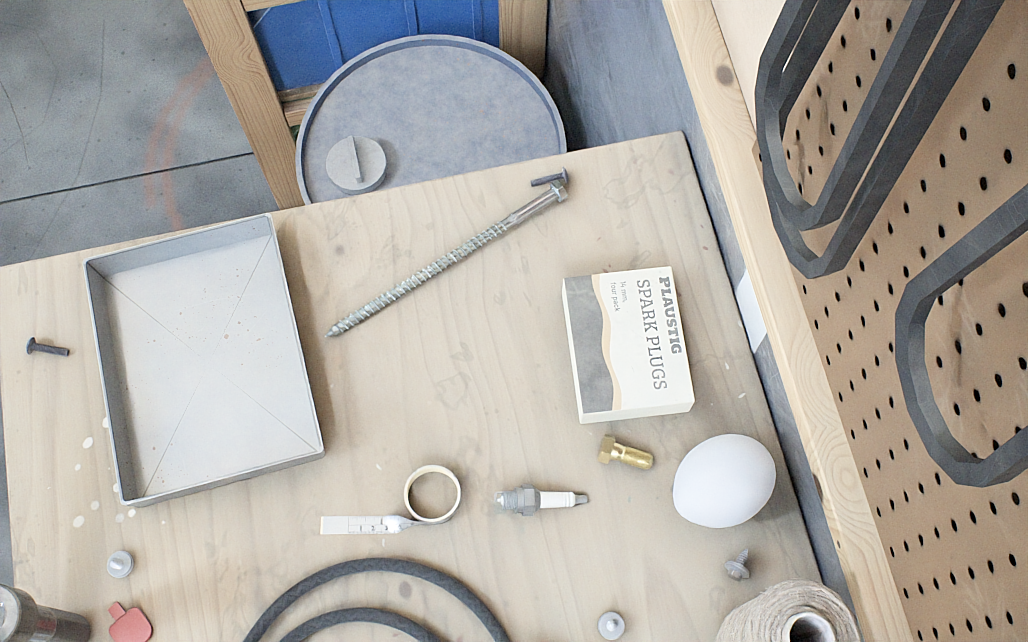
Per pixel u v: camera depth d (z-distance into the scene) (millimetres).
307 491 828
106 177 1899
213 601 802
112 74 1967
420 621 796
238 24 1373
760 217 821
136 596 803
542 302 879
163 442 839
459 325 872
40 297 881
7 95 1953
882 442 660
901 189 564
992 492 535
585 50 1301
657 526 819
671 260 891
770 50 576
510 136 1406
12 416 849
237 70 1461
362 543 815
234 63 1445
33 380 858
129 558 804
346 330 871
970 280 513
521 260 891
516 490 809
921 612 655
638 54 1043
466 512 823
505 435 842
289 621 797
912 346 515
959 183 504
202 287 881
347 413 849
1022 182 453
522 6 1468
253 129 1602
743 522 820
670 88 953
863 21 568
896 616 724
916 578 651
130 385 854
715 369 860
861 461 701
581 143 1464
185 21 2004
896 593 729
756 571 808
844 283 667
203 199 1884
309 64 1536
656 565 809
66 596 803
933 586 629
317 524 820
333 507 824
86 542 816
